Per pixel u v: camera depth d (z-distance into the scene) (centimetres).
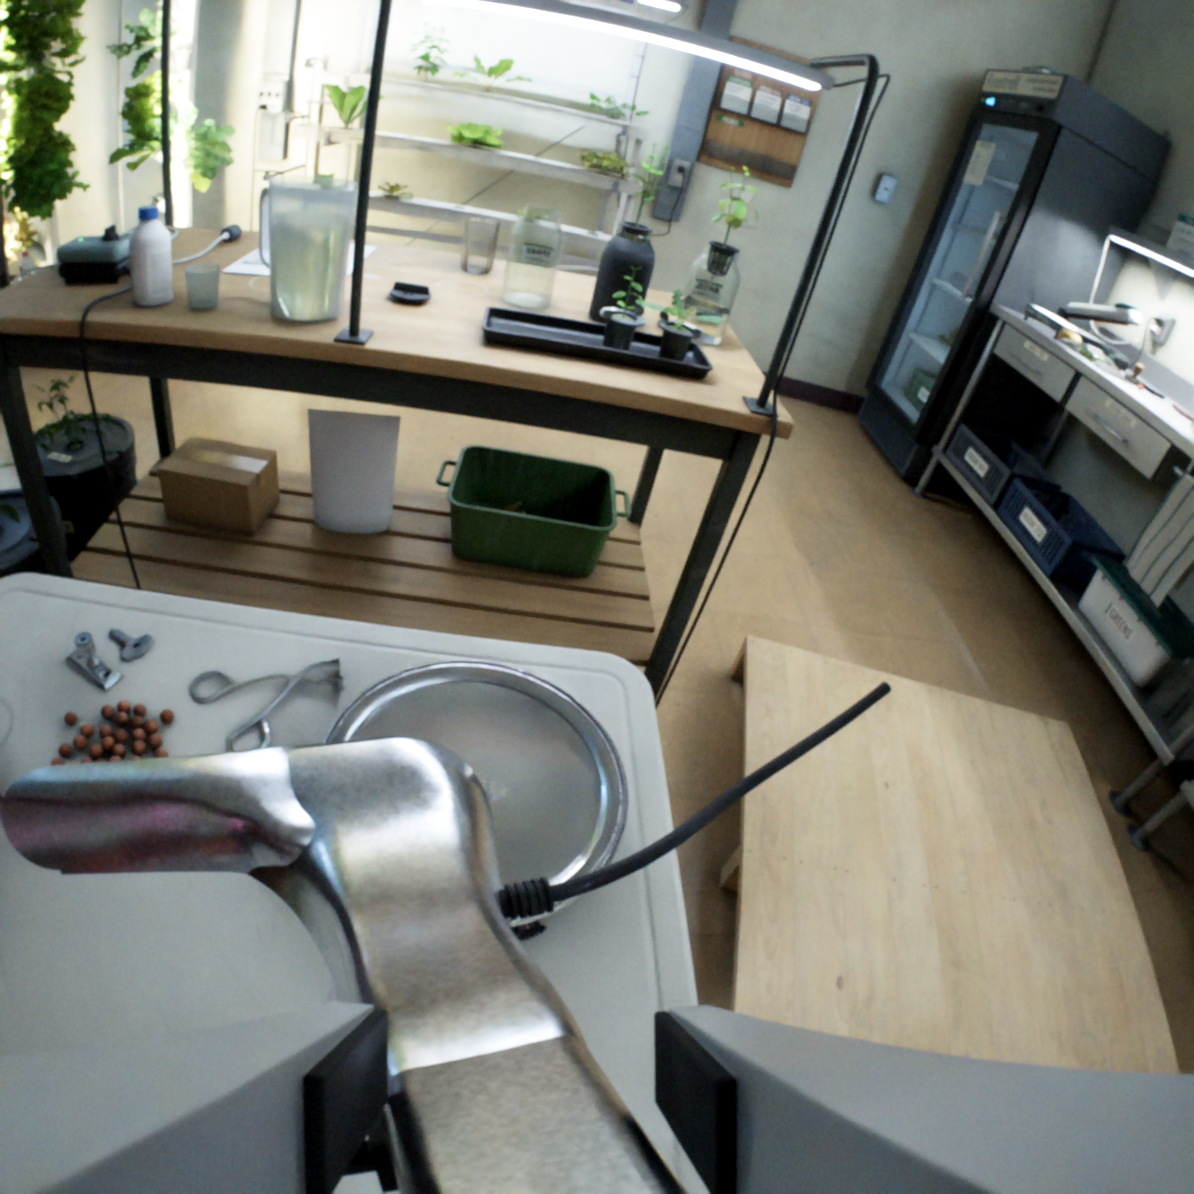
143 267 79.6
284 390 90.5
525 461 154.0
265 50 219.8
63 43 169.9
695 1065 5.9
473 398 93.2
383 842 16.9
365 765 19.6
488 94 231.0
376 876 15.3
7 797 15.4
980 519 279.8
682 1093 6.2
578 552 140.5
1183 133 180.7
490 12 222.9
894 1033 90.2
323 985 32.2
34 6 146.8
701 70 237.5
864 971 98.7
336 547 137.1
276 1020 6.0
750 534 222.6
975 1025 92.0
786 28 228.1
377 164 260.7
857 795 129.3
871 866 116.0
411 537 146.8
